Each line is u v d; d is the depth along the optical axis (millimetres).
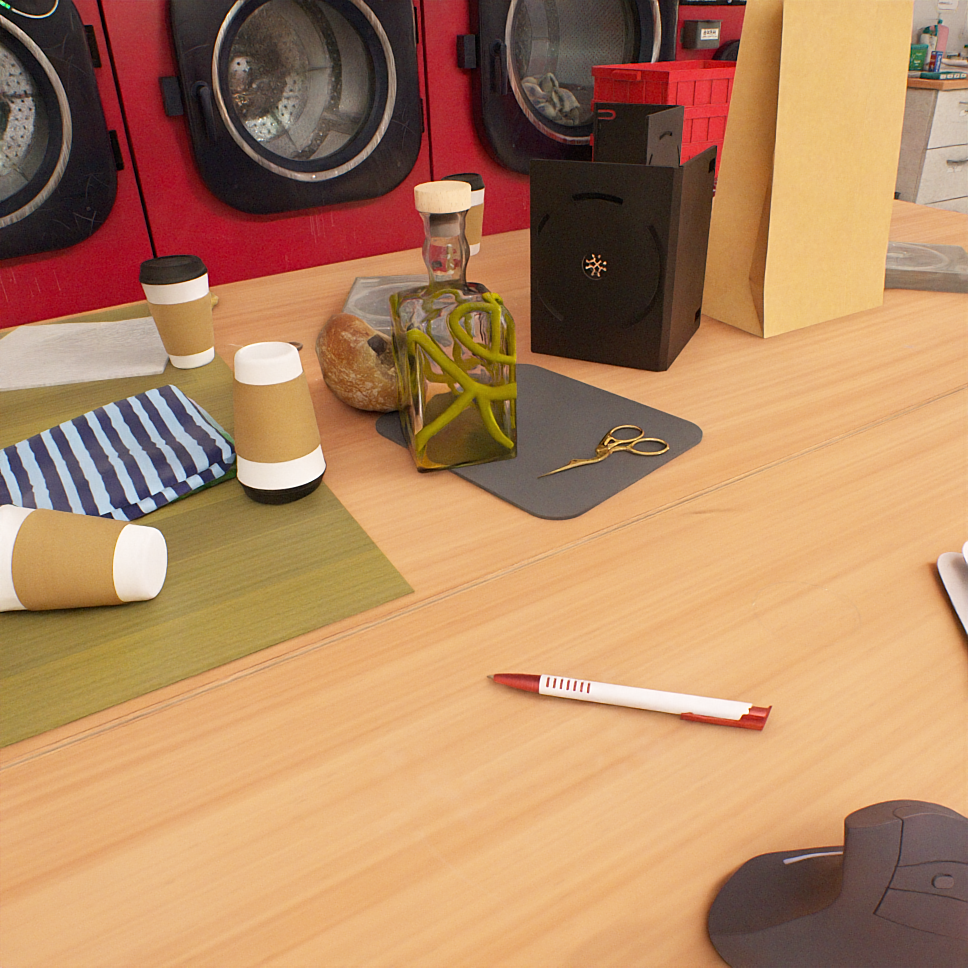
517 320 903
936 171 3133
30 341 892
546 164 715
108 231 2155
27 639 458
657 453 615
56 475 591
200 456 586
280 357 538
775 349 807
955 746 372
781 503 560
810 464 606
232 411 717
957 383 725
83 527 459
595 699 401
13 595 450
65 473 591
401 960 296
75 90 1910
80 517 467
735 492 575
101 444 630
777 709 397
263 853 337
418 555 521
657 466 605
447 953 298
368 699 413
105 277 2202
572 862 329
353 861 333
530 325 803
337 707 409
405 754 382
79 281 2171
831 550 511
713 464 611
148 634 459
